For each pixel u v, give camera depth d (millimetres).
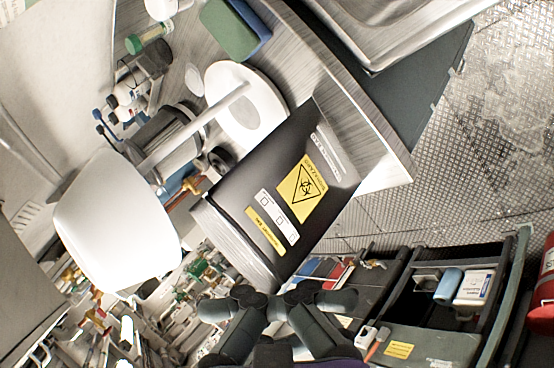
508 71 835
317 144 394
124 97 599
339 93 366
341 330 182
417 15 268
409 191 1666
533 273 1289
